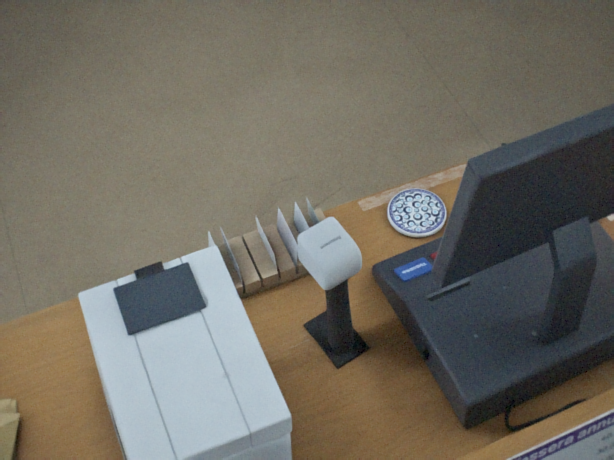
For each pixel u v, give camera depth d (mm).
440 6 3676
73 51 3562
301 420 1457
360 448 1424
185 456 1177
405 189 1751
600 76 3404
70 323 1580
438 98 3343
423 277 1554
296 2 3710
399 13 3652
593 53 3486
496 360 1438
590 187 1362
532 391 1452
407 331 1538
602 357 1489
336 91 3377
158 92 3400
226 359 1265
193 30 3617
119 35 3613
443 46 3522
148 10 3706
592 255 1361
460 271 1382
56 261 2923
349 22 3623
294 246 1604
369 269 1637
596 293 1511
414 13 3650
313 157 3175
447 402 1470
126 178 3137
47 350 1547
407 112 3302
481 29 3582
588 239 1358
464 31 3576
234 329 1295
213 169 3152
